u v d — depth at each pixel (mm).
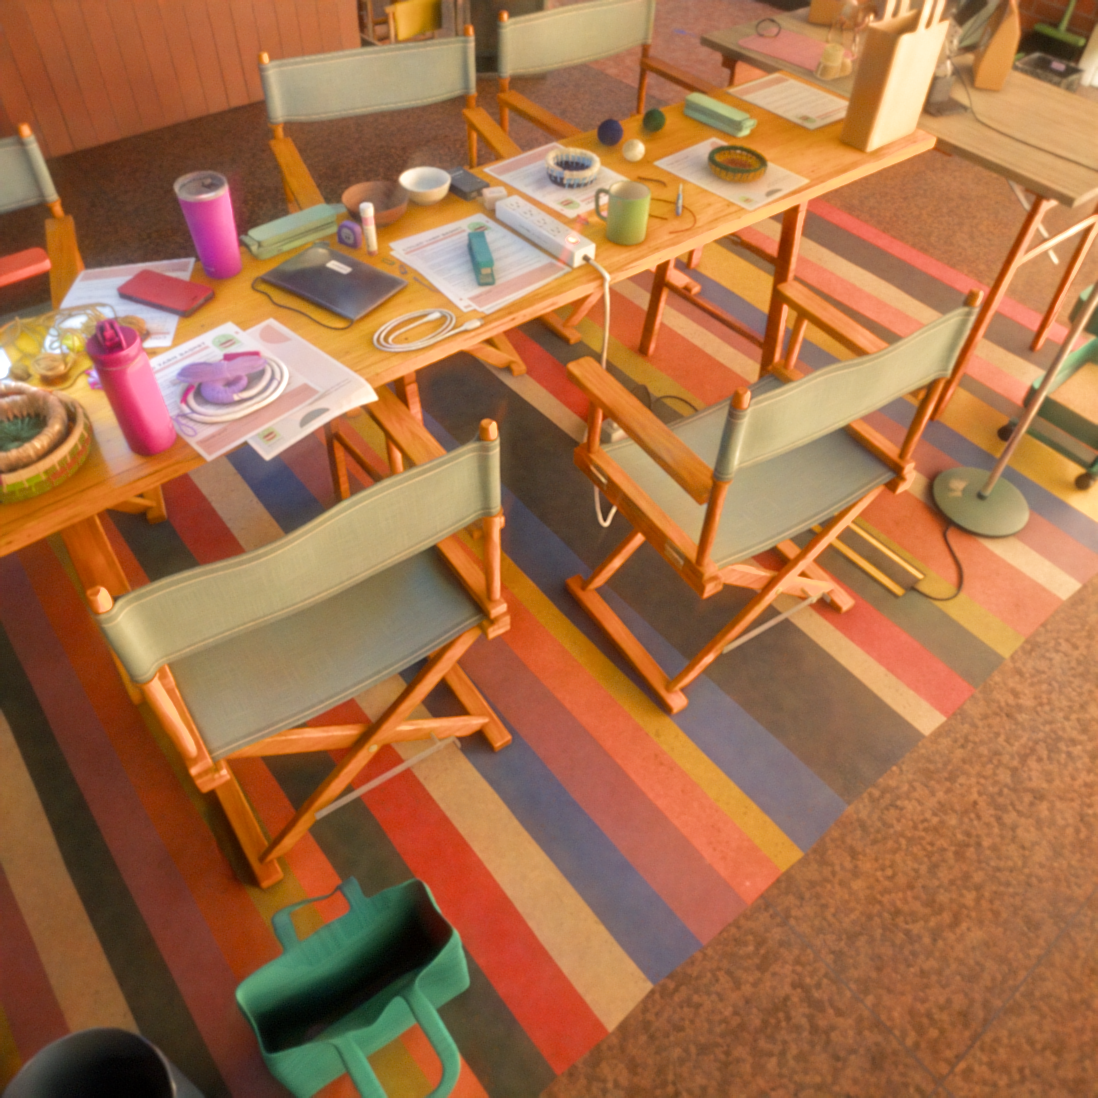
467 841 1684
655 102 4022
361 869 1641
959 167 3689
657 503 1681
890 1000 1511
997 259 3189
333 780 1575
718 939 1575
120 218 3202
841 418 1478
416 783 1760
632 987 1517
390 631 1484
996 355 2787
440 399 2554
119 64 3463
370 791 1746
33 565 2101
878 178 3586
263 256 1630
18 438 1257
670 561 1615
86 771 1752
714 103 2083
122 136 3640
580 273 1632
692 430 1853
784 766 1808
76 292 1556
